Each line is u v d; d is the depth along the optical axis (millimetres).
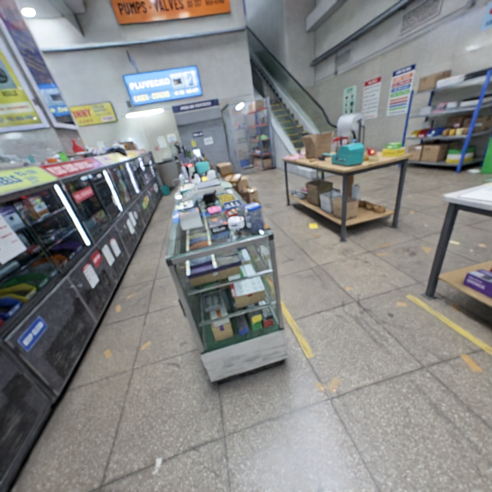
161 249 3468
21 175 1772
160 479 1097
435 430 1092
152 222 4797
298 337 1650
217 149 8404
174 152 8594
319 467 1036
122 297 2494
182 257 1001
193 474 1089
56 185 2024
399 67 5416
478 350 1380
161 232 4147
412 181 4279
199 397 1390
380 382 1297
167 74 7551
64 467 1219
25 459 1291
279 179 6370
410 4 4967
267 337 1329
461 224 2647
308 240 2927
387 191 4037
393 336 1533
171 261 997
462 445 1041
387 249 2447
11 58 2894
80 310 1883
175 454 1166
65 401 1533
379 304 1795
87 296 2020
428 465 1001
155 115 7986
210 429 1231
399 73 5436
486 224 2562
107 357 1787
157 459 1163
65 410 1479
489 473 966
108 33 6949
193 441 1199
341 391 1287
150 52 7296
